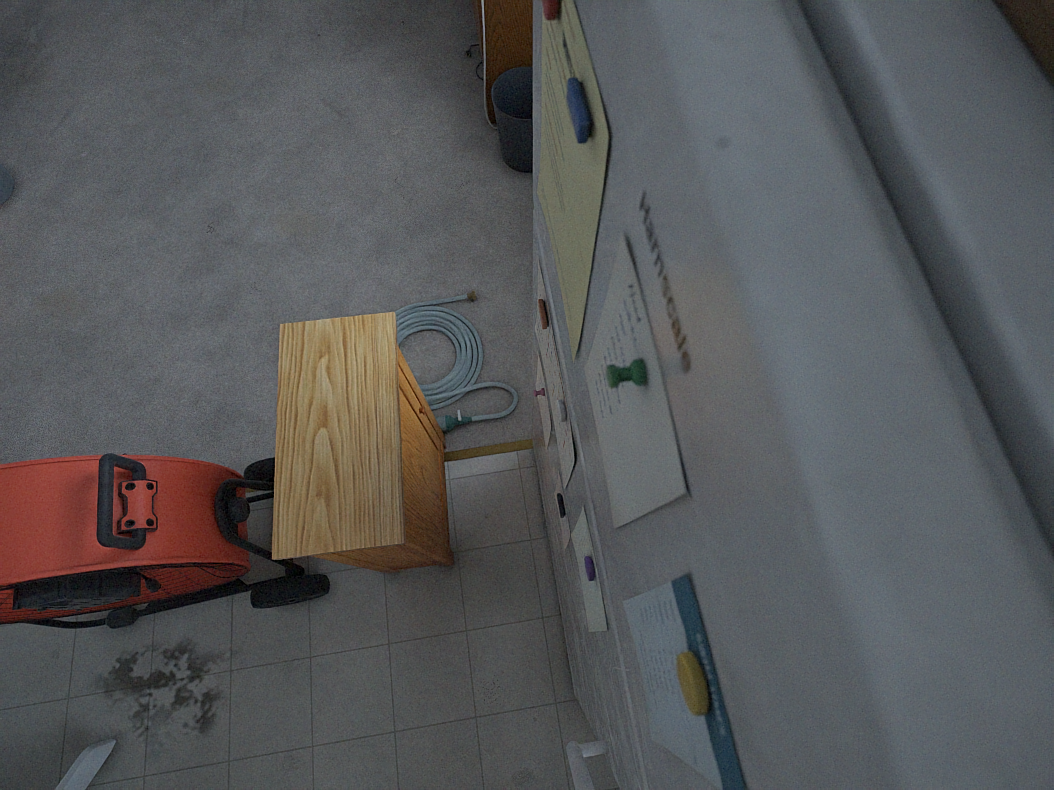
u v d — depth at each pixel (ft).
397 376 3.567
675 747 1.210
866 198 0.602
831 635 0.510
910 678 0.444
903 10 0.672
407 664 5.445
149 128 7.737
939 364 0.536
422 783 5.110
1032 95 0.626
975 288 0.556
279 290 6.860
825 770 0.560
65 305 6.802
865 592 0.471
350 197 7.328
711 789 0.992
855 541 0.482
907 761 0.437
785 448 0.543
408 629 5.551
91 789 5.105
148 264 6.994
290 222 7.199
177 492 4.084
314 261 6.999
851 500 0.491
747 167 0.610
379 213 7.240
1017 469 0.538
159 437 6.233
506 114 6.550
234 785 5.111
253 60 8.162
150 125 7.755
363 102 7.880
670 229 0.772
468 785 5.103
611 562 1.755
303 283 6.892
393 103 7.872
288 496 3.299
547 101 1.635
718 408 0.697
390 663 5.448
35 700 5.352
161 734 5.252
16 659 5.474
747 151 0.617
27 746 5.223
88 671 5.436
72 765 4.848
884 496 0.488
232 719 5.291
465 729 5.255
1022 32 0.647
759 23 0.683
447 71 8.073
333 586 5.691
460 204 7.283
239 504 4.381
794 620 0.578
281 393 3.519
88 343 6.628
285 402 3.498
